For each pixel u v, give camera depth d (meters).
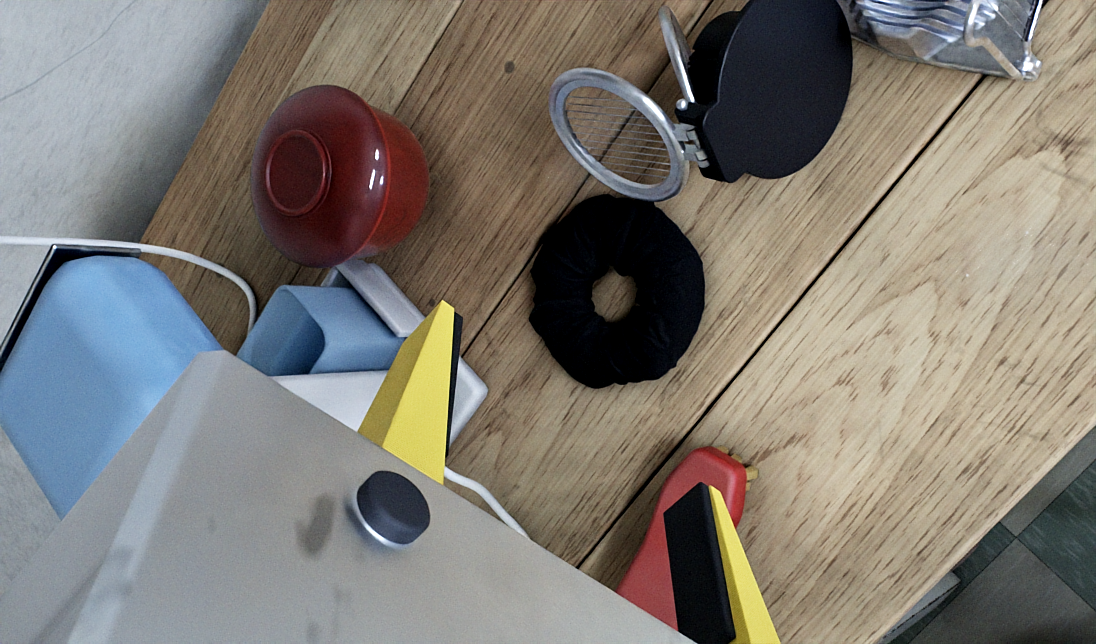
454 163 0.765
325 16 0.826
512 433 0.741
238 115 0.876
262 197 0.737
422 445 0.136
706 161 0.588
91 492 0.096
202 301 0.900
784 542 0.642
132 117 0.876
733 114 0.570
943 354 0.594
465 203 0.760
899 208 0.606
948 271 0.592
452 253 0.766
